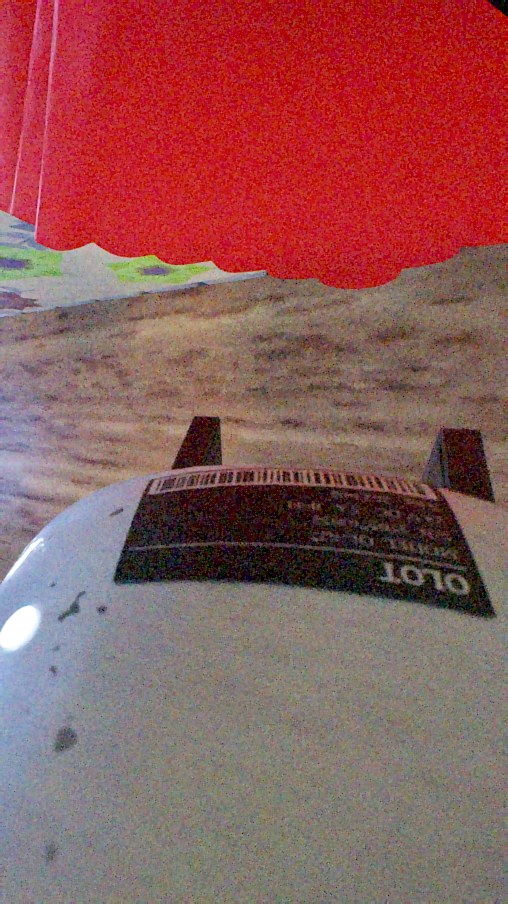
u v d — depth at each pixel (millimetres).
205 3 78
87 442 473
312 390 320
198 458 68
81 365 462
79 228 176
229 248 188
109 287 373
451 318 263
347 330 299
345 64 89
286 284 320
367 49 85
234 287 345
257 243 179
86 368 458
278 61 90
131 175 136
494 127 104
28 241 268
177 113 107
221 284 351
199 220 163
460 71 88
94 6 80
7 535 594
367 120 105
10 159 150
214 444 73
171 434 403
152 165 130
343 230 164
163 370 398
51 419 504
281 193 140
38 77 106
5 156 149
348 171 126
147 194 147
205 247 187
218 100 102
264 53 88
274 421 341
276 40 85
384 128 107
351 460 310
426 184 130
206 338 367
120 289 378
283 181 133
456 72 88
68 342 469
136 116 109
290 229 166
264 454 350
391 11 76
